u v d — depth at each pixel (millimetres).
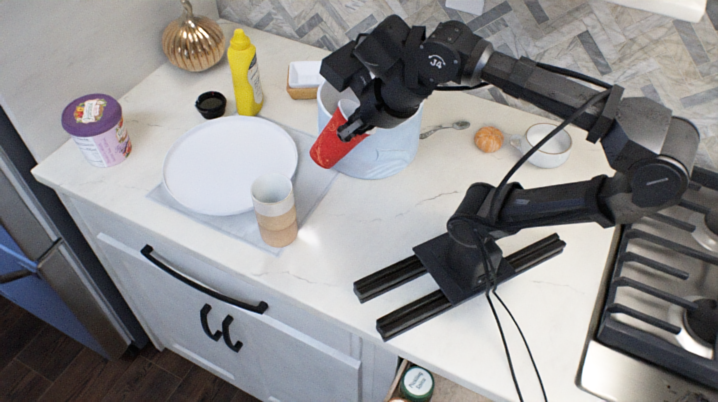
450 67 625
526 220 703
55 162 1114
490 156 1122
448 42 612
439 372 842
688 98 1016
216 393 1721
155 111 1218
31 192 1181
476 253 822
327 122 1000
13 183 1134
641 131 562
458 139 1156
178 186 1055
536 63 620
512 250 968
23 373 1762
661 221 956
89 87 1163
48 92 1076
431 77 649
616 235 979
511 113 1210
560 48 1070
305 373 1245
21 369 1771
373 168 1036
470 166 1104
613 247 962
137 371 1768
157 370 1771
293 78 1228
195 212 1025
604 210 651
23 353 1808
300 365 1223
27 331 1861
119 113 1054
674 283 912
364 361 1061
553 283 923
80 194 1058
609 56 1034
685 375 793
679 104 1032
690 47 952
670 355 786
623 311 834
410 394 880
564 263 949
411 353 843
